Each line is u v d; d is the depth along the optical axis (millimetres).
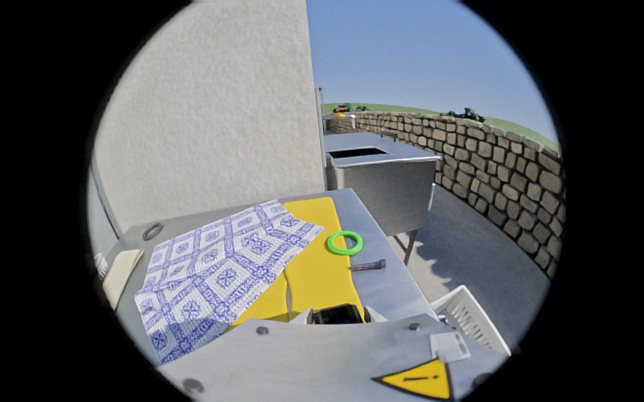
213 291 197
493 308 640
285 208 395
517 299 567
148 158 336
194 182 414
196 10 154
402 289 191
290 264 245
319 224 333
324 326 75
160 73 230
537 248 720
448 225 1554
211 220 382
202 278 216
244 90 339
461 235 1382
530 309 407
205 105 329
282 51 308
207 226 353
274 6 229
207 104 330
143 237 303
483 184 1537
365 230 308
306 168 463
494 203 1455
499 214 1312
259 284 212
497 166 1298
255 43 282
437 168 2416
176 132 336
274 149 424
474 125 1479
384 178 746
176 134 339
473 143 1578
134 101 229
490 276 878
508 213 1177
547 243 610
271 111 379
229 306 175
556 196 507
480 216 1571
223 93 328
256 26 255
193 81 286
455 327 506
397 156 756
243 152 411
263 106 369
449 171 2138
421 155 763
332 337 62
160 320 126
